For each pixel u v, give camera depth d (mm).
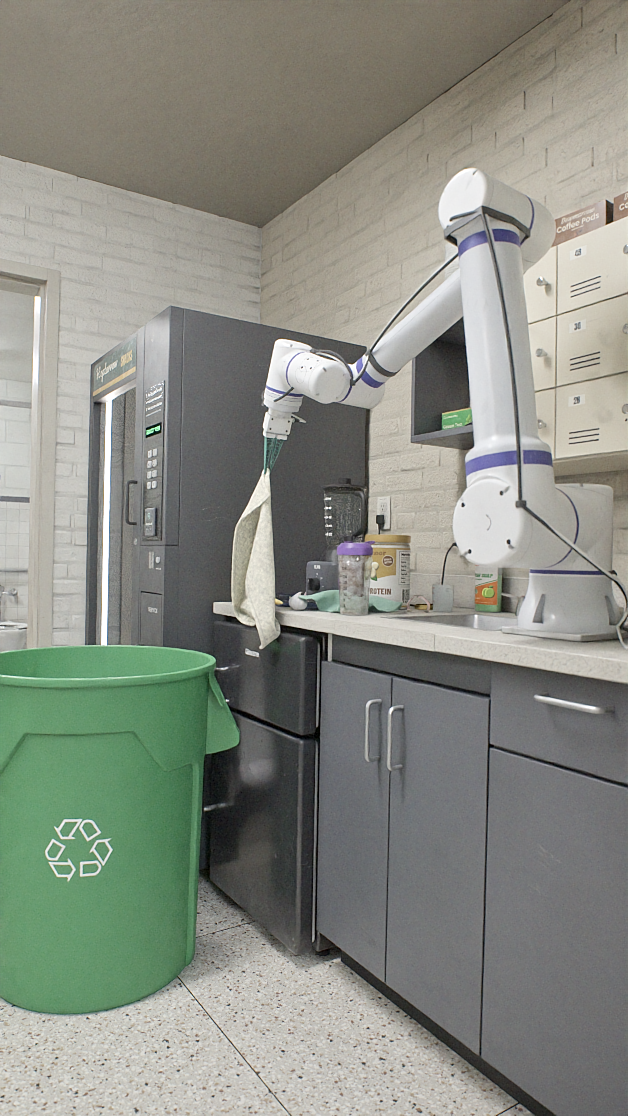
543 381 1740
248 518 2040
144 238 3153
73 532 3010
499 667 1375
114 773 1666
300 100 2469
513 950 1331
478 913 1406
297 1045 1578
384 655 1695
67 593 2995
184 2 2022
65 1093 1412
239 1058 1531
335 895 1808
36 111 2544
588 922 1199
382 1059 1537
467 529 1342
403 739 1603
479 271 1362
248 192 3117
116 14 2070
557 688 1263
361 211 2797
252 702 2078
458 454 2338
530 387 1347
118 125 2629
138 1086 1439
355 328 2812
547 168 2055
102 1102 1392
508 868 1346
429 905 1523
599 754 1190
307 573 2325
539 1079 1273
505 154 2180
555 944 1253
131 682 1650
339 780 1803
